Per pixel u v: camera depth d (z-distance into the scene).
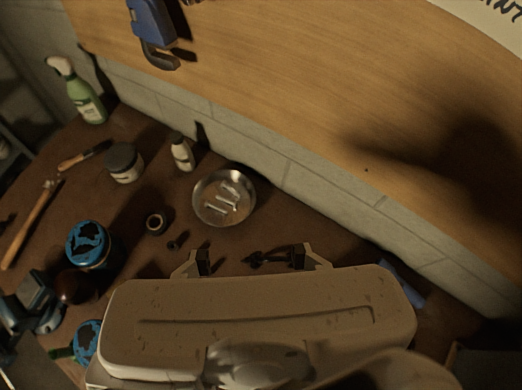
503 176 0.235
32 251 0.567
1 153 1.084
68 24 0.540
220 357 0.117
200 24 0.329
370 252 0.595
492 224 0.296
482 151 0.235
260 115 0.438
